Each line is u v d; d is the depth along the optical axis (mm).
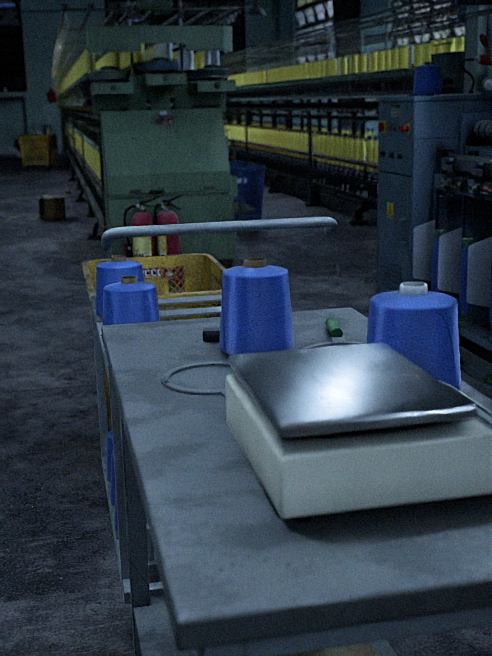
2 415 3729
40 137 17448
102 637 2157
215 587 838
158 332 1776
